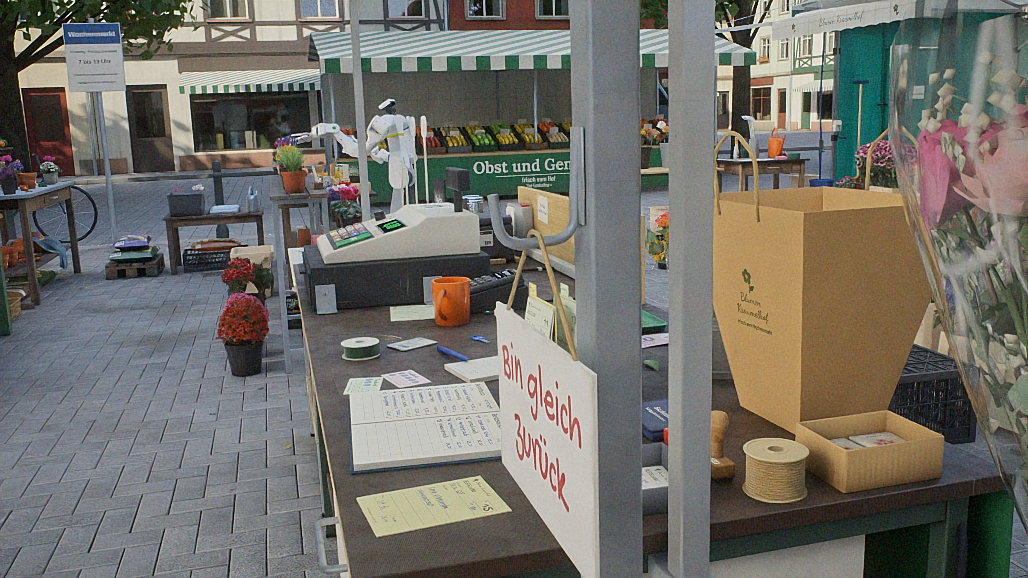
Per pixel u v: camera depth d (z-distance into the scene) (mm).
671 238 836
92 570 2680
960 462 1050
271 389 4484
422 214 2143
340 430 1235
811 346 1098
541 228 2639
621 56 465
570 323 1289
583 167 476
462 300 1832
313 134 6955
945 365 3487
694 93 792
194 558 2740
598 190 475
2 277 5811
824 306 1079
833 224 1034
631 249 485
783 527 944
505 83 16621
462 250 2118
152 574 2656
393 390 1371
